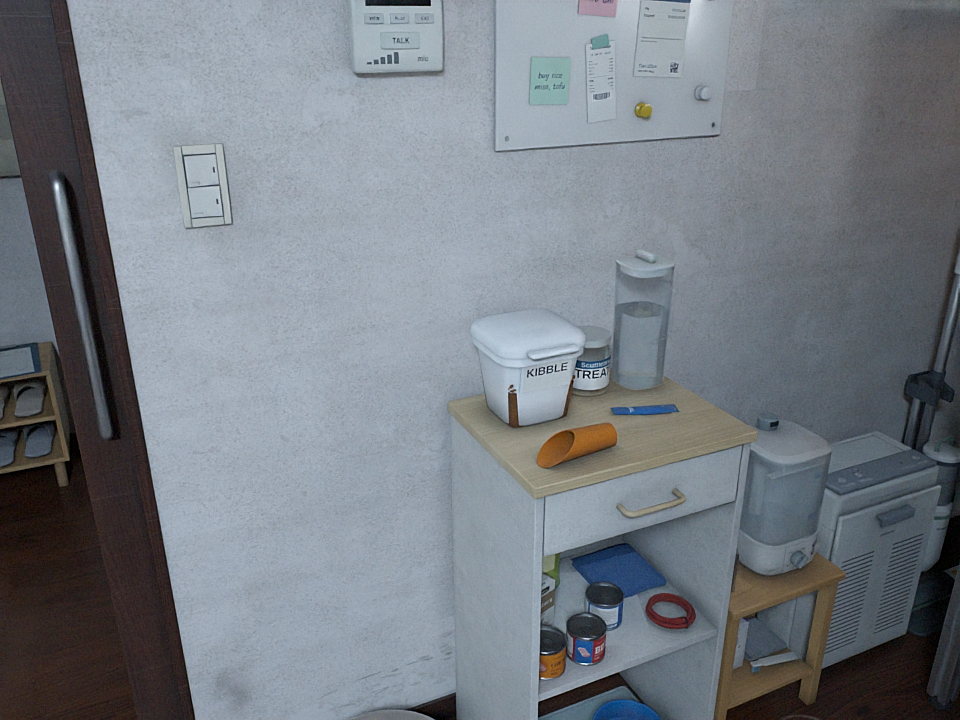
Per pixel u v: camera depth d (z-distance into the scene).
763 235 1.732
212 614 1.482
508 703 1.492
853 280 1.898
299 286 1.341
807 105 1.662
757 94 1.600
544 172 1.460
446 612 1.718
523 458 1.309
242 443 1.393
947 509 2.038
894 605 1.953
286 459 1.438
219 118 1.202
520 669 1.411
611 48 1.416
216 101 1.192
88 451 1.331
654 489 1.346
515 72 1.359
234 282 1.294
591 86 1.425
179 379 1.309
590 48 1.400
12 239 2.665
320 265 1.344
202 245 1.253
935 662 1.816
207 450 1.370
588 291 1.590
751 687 1.757
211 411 1.350
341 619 1.608
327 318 1.380
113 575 1.423
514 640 1.414
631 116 1.482
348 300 1.385
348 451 1.486
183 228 1.233
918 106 1.795
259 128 1.230
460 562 1.605
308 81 1.237
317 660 1.618
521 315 1.432
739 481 1.429
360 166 1.315
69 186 1.189
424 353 1.483
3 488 2.720
